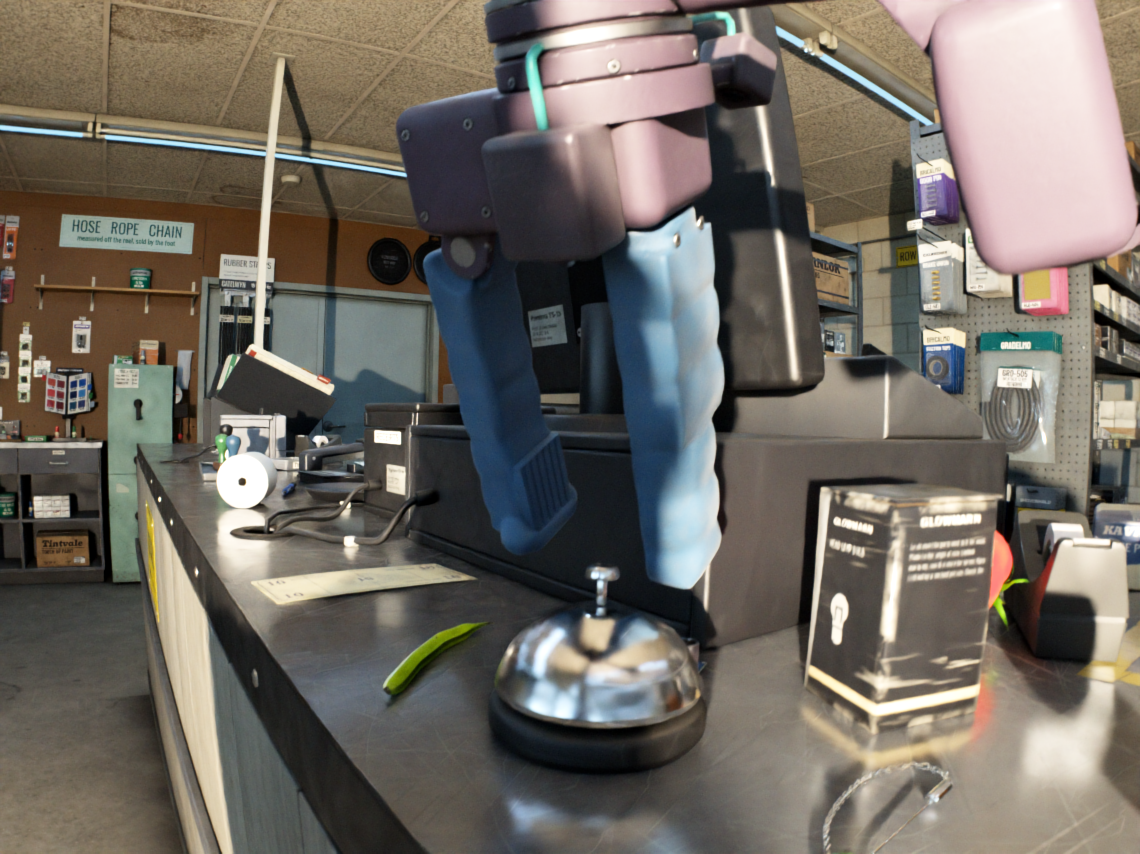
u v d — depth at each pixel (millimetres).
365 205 5069
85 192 4286
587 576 270
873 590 266
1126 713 247
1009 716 260
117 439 4164
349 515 858
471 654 365
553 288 664
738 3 172
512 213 199
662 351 228
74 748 2000
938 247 2092
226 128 3449
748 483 383
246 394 2107
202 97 3053
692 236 224
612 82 181
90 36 2348
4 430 4080
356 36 2606
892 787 214
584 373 574
